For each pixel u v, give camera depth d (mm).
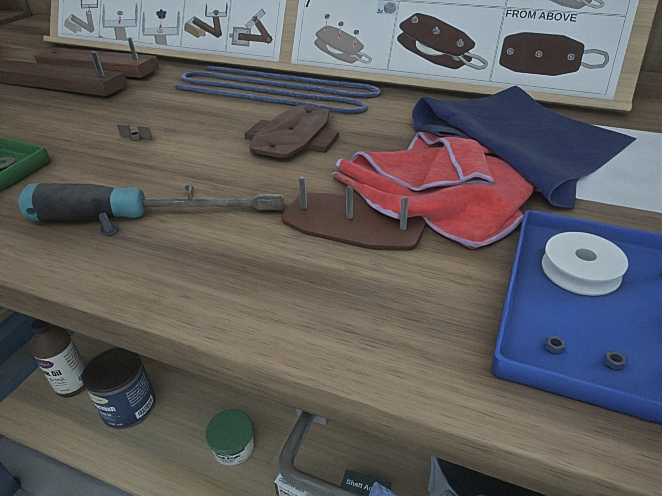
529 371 303
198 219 463
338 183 505
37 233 452
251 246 429
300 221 447
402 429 309
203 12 772
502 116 599
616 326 345
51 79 704
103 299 384
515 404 303
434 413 300
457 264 404
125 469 954
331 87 702
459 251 417
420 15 665
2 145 570
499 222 433
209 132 602
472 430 291
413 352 336
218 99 679
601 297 367
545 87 627
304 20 720
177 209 476
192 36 785
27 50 870
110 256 424
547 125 583
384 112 633
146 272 407
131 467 957
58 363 1019
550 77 623
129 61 738
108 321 371
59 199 442
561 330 344
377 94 670
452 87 653
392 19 678
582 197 473
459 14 649
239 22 754
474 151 483
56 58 774
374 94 668
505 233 425
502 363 308
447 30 656
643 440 283
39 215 449
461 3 646
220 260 416
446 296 376
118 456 975
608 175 502
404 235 427
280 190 497
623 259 374
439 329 351
